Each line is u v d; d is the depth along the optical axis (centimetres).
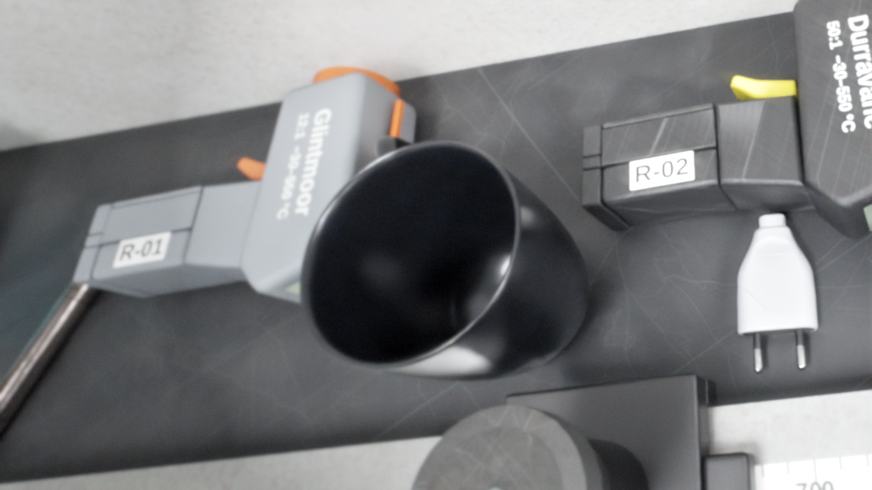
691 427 26.1
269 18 36.0
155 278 35.6
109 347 37.4
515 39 39.3
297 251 32.0
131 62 38.3
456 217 31.3
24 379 36.5
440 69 41.3
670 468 25.6
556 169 37.0
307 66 40.0
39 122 42.8
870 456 26.1
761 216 33.9
